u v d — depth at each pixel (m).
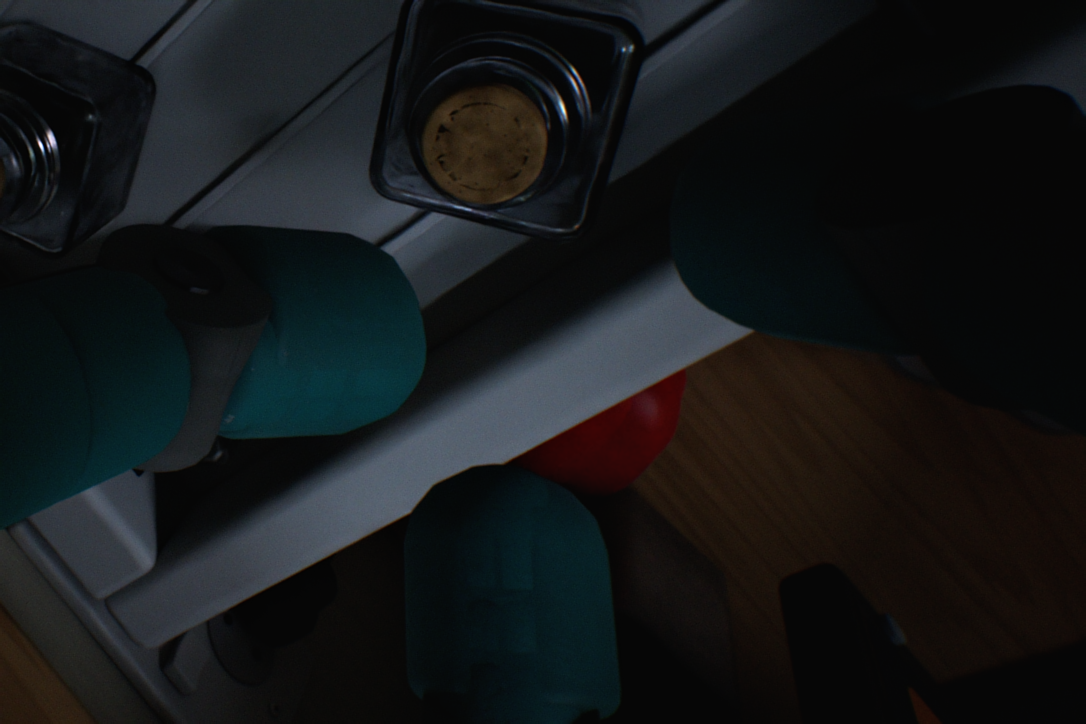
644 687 0.482
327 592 0.419
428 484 0.286
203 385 0.104
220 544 0.325
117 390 0.092
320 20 0.297
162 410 0.097
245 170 0.320
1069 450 0.420
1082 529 0.427
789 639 0.355
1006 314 0.071
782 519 0.477
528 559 0.119
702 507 0.491
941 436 0.438
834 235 0.088
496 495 0.123
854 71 0.247
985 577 0.449
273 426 0.114
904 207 0.082
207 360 0.103
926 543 0.454
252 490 0.328
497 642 0.116
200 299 0.104
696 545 0.499
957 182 0.080
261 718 0.414
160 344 0.098
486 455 0.276
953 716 0.359
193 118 0.325
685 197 0.112
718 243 0.106
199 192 0.332
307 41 0.301
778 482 0.473
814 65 0.250
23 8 0.338
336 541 0.306
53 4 0.333
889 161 0.088
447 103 0.219
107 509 0.342
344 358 0.113
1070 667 0.440
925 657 0.470
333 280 0.115
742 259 0.103
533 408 0.266
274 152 0.317
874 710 0.310
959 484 0.441
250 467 0.354
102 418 0.091
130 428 0.094
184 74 0.321
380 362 0.116
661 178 0.273
